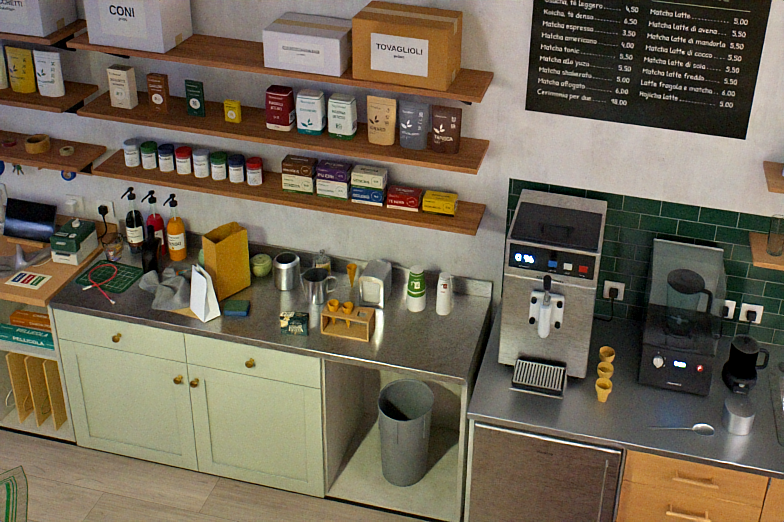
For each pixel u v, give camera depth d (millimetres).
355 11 3227
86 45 3226
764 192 3182
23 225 3752
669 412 3046
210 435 3537
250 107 3466
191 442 3566
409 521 3565
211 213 3721
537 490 3063
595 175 3291
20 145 3653
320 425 3385
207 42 3316
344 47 3092
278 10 3289
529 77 3175
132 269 3620
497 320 3455
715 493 2969
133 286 3520
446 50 2958
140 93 3527
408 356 3232
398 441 3484
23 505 3525
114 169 3514
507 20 3124
